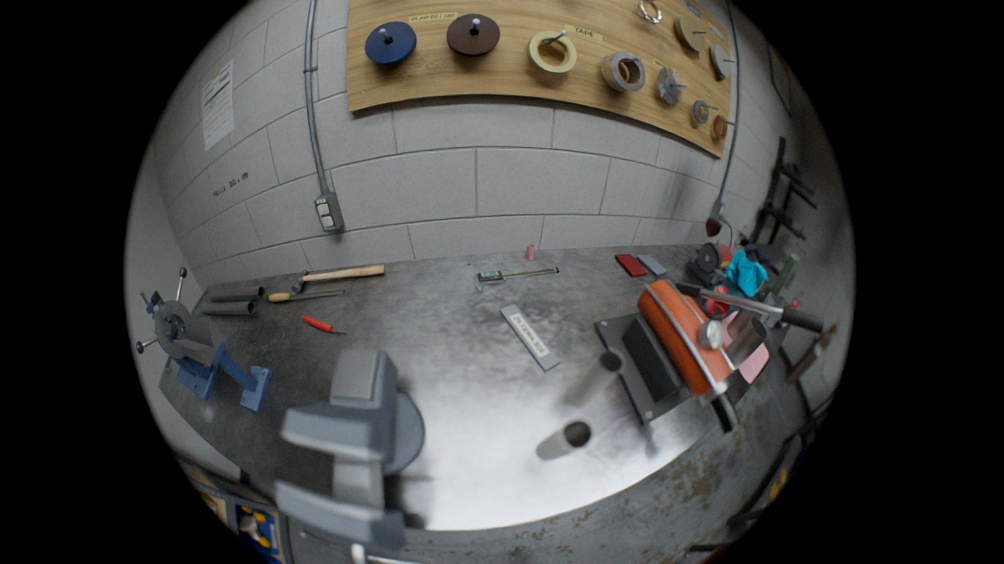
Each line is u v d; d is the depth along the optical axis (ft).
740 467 1.293
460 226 2.168
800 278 2.326
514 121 1.599
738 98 1.079
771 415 1.720
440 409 1.124
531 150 1.779
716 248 1.726
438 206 2.003
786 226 1.819
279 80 0.838
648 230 2.505
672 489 1.813
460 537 1.750
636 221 2.393
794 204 2.237
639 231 2.497
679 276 2.059
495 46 1.108
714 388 0.619
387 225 2.032
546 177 1.957
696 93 1.228
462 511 0.663
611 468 0.789
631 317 1.582
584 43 1.076
